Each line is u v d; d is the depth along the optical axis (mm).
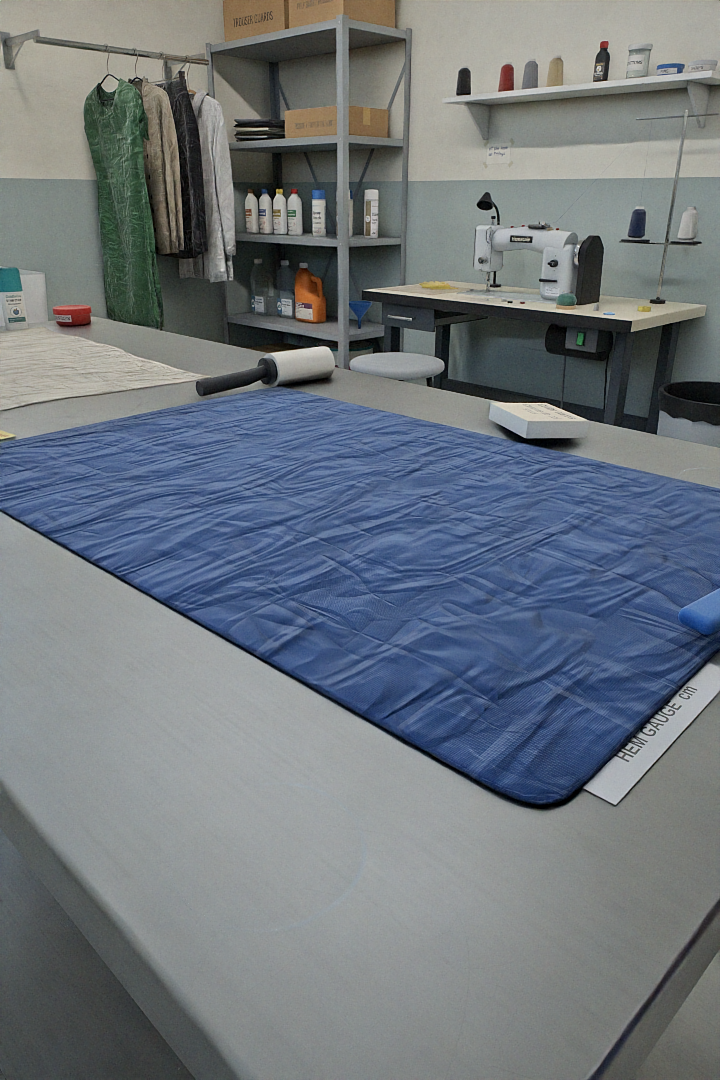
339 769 382
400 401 1068
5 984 969
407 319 3083
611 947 292
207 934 297
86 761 387
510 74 3041
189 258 3670
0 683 449
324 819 352
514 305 2806
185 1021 272
